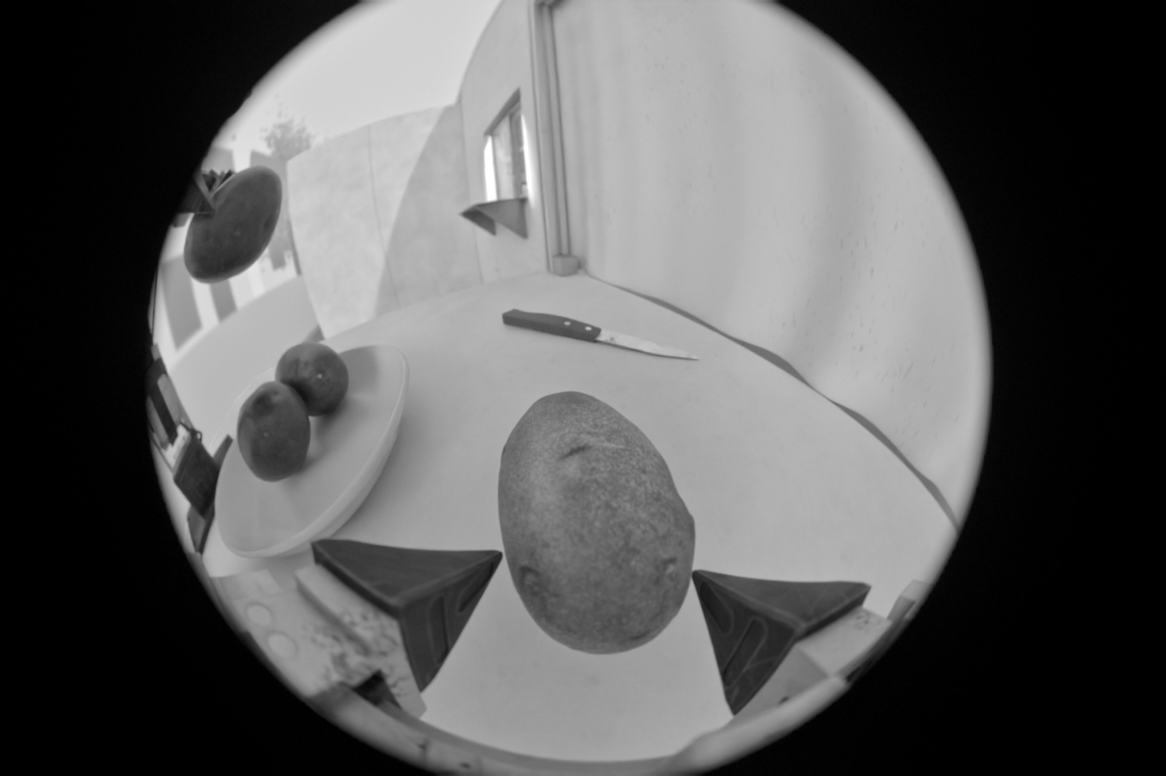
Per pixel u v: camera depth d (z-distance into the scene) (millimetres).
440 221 2166
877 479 81
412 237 2104
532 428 100
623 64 178
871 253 86
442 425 175
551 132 358
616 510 63
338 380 156
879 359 107
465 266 2541
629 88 203
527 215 1075
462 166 1958
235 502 57
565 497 68
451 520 115
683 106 173
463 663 53
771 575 71
